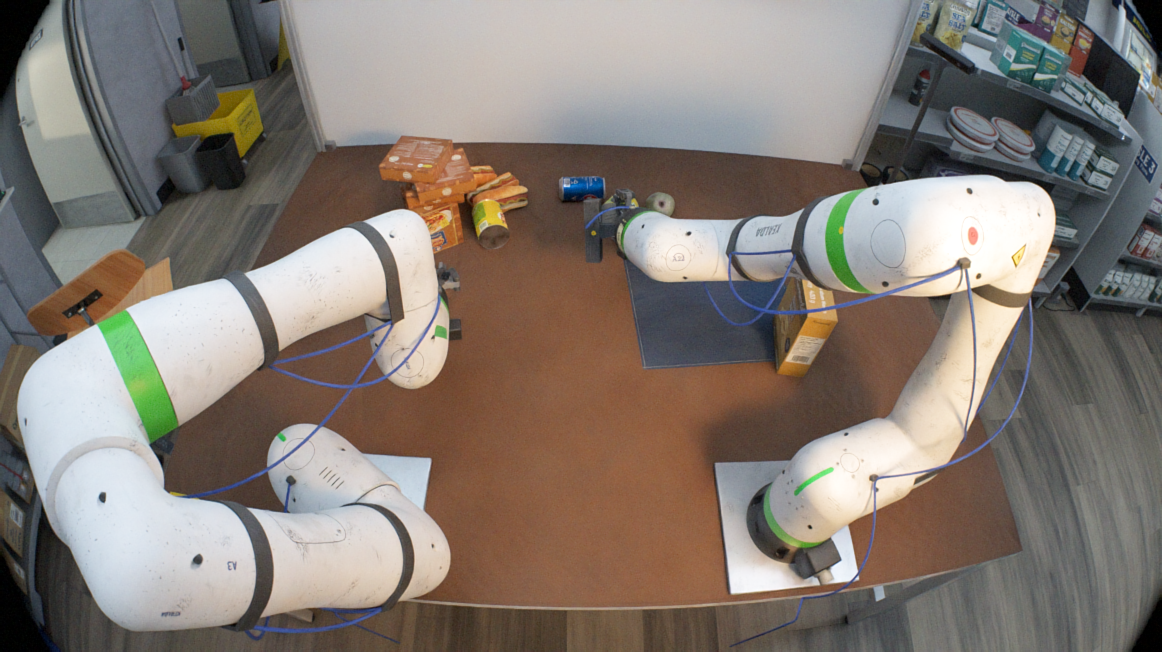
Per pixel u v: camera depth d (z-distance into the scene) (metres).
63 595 1.188
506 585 0.812
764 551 0.843
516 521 0.883
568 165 1.532
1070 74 1.724
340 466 0.657
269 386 1.015
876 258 0.501
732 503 0.908
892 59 1.324
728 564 0.838
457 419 1.001
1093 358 2.228
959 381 0.634
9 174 1.834
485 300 1.191
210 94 2.630
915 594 1.142
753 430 1.016
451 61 1.379
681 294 1.230
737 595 0.814
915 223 0.447
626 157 1.574
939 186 0.452
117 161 2.220
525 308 1.182
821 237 0.583
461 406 1.019
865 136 1.524
